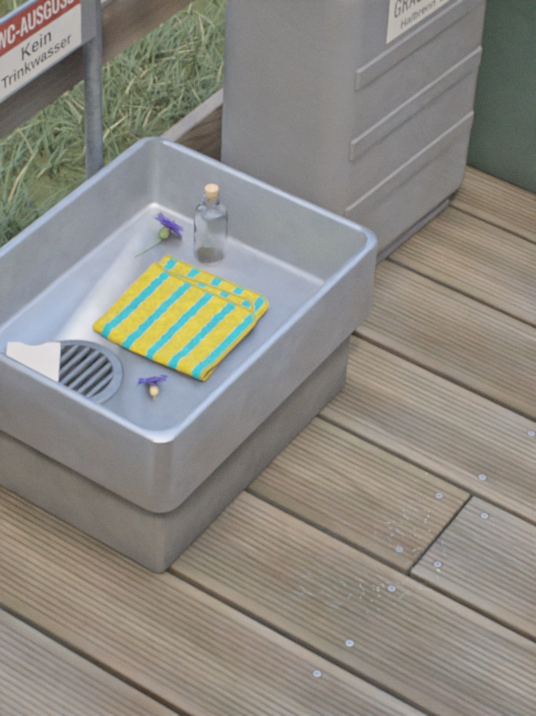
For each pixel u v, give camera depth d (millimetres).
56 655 1953
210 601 2016
